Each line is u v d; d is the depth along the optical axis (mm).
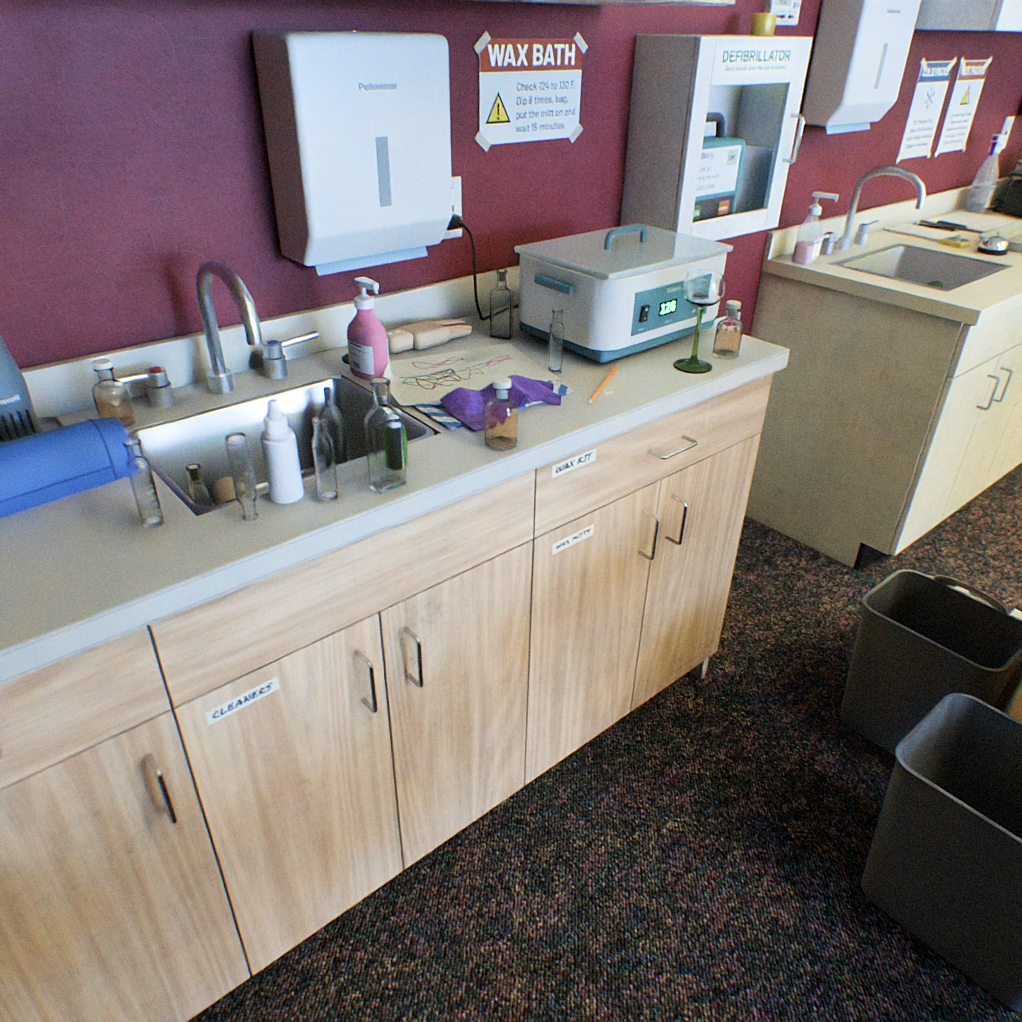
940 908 1417
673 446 1479
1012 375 2404
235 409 1294
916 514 2354
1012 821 1508
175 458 1262
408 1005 1371
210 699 1013
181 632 943
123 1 1097
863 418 2306
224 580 923
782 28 2007
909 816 1390
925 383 2136
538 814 1706
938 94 2647
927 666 1696
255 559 939
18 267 1146
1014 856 1256
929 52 2506
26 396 1098
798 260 2313
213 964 1233
